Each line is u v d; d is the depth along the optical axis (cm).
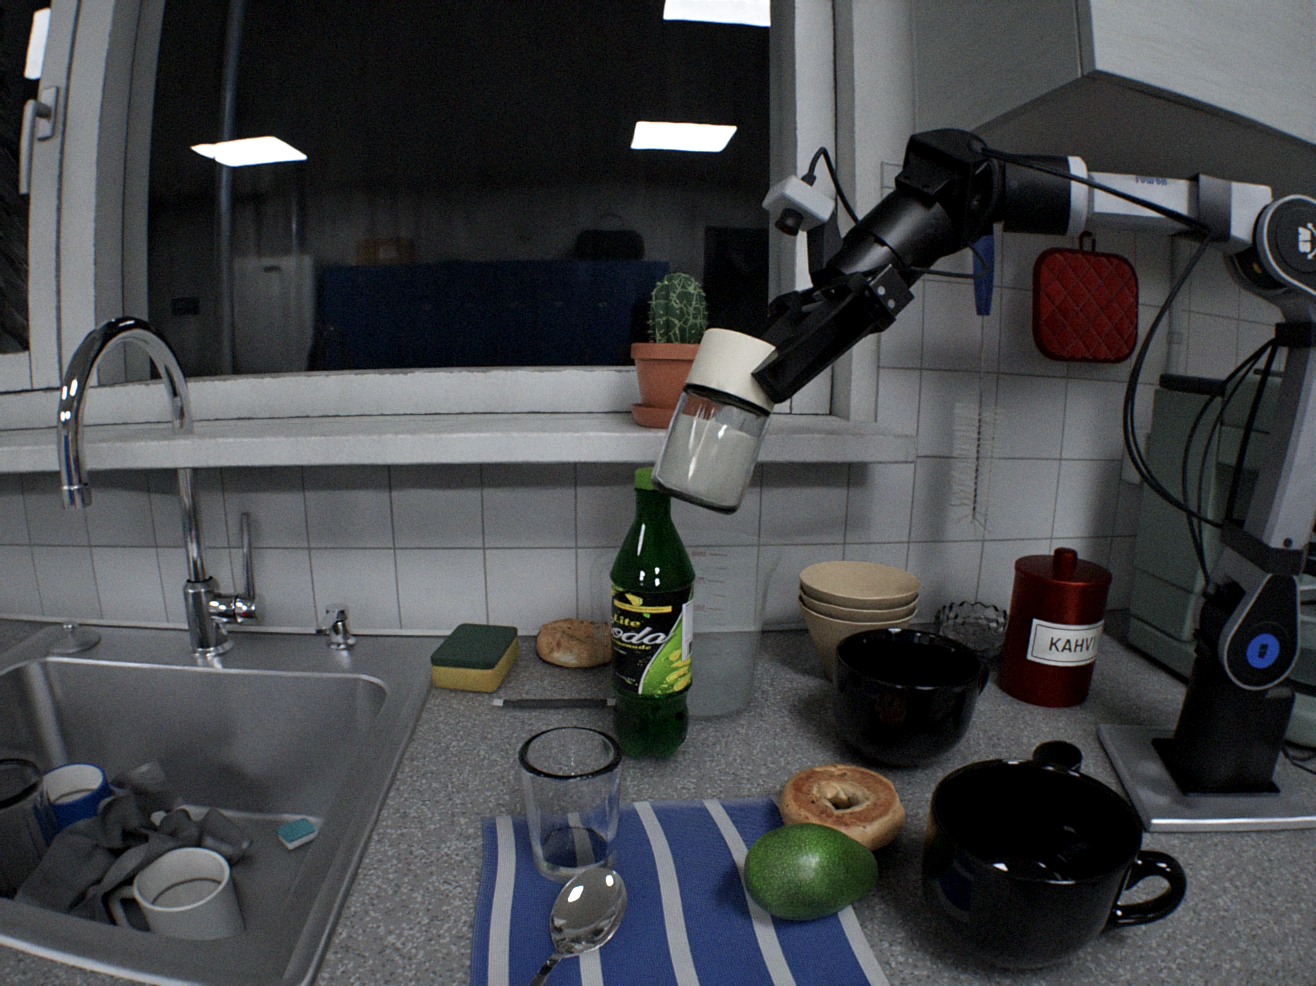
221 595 71.4
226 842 63.5
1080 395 81.9
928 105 70.3
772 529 82.0
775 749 58.7
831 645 67.8
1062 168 43.8
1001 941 31.5
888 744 52.9
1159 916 31.6
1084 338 73.9
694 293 69.0
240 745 69.8
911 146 47.5
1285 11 42.4
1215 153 55.1
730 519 81.3
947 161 45.9
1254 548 43.4
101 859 51.2
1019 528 84.7
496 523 79.3
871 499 82.3
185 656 70.8
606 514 80.1
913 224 45.9
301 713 69.9
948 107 66.0
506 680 70.8
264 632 79.5
